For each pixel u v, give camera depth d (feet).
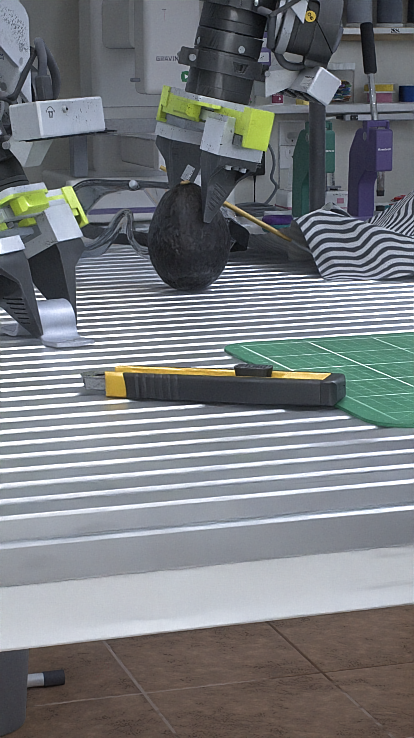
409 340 4.133
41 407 3.447
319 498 2.779
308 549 2.772
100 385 3.531
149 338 4.242
